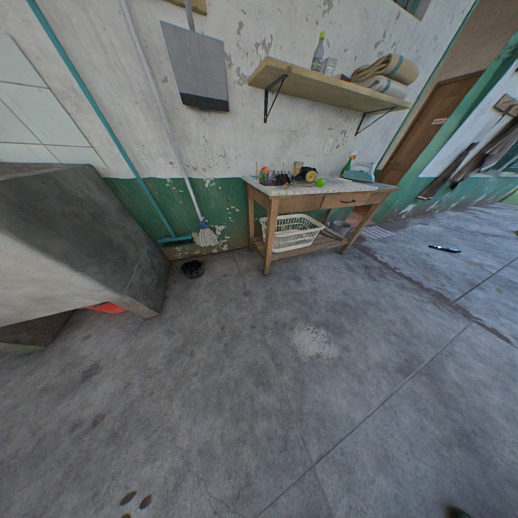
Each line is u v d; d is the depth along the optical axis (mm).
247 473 486
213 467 492
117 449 511
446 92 1884
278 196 683
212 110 736
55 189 496
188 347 782
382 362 774
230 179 1021
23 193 406
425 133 2140
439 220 2748
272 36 636
